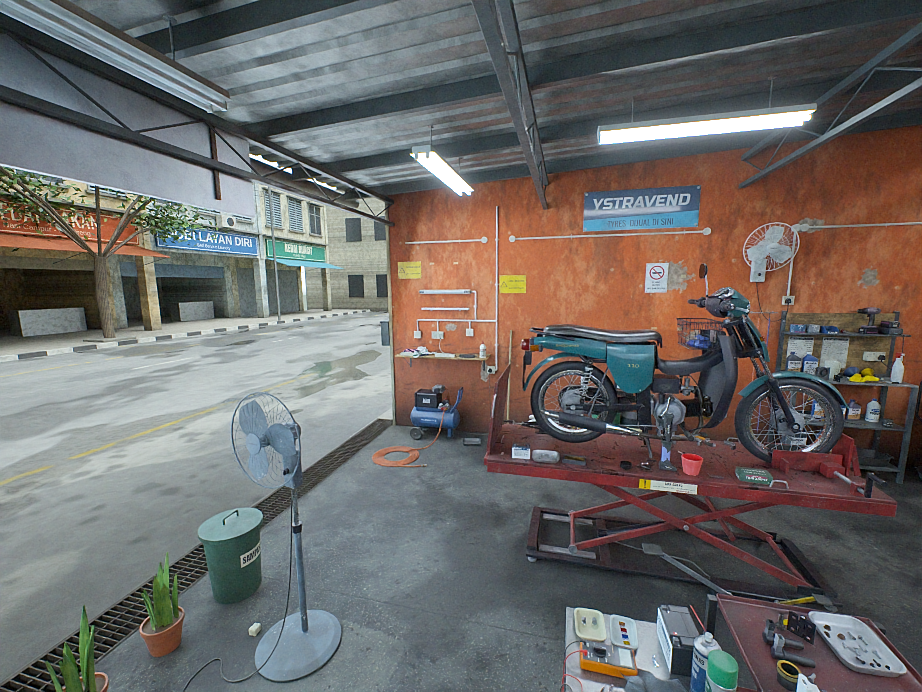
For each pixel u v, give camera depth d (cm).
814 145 267.2
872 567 254.1
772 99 272.2
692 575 224.4
